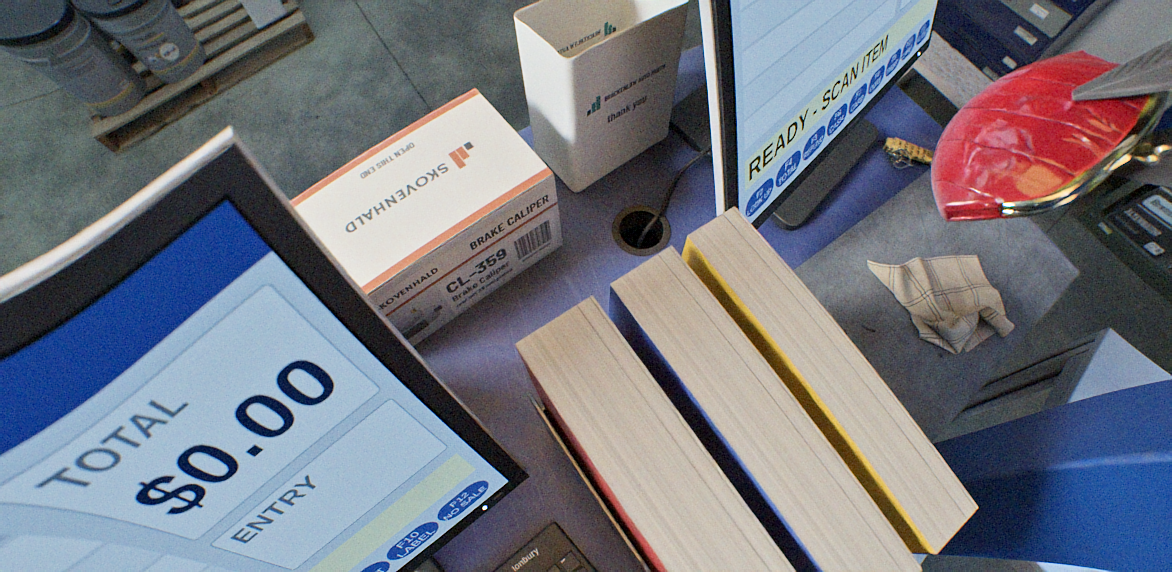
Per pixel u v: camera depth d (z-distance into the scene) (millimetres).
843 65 461
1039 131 214
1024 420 372
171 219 145
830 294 579
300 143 1951
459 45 2146
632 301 268
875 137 652
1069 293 1695
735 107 369
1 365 133
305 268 192
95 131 1874
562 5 491
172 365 171
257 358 197
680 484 233
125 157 1966
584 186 624
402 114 1993
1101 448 254
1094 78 212
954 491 229
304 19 2098
